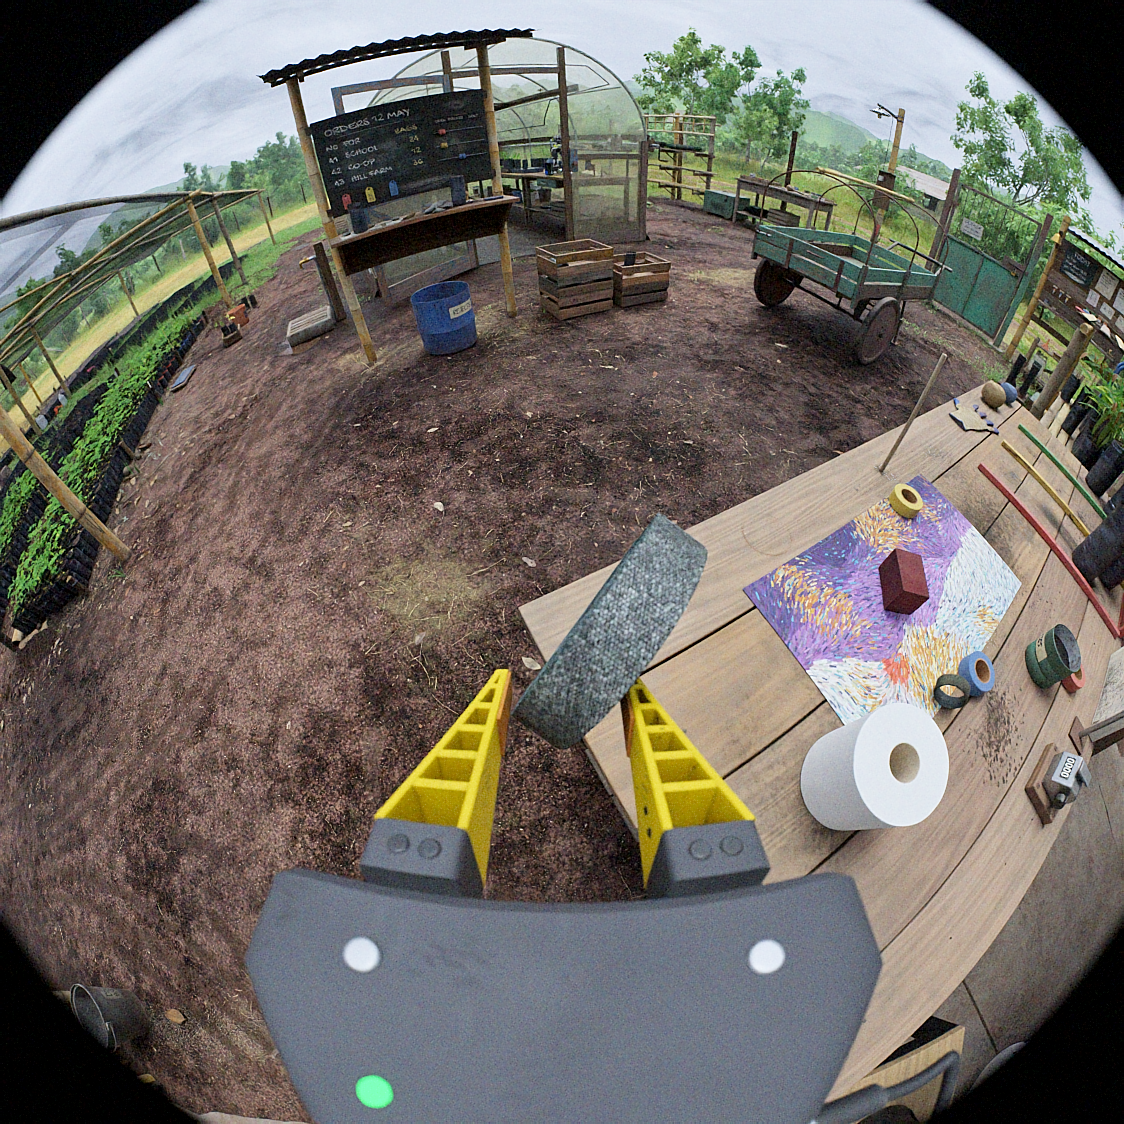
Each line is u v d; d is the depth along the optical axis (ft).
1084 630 1.361
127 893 2.425
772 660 1.539
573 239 12.628
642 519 5.357
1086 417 3.746
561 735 0.389
